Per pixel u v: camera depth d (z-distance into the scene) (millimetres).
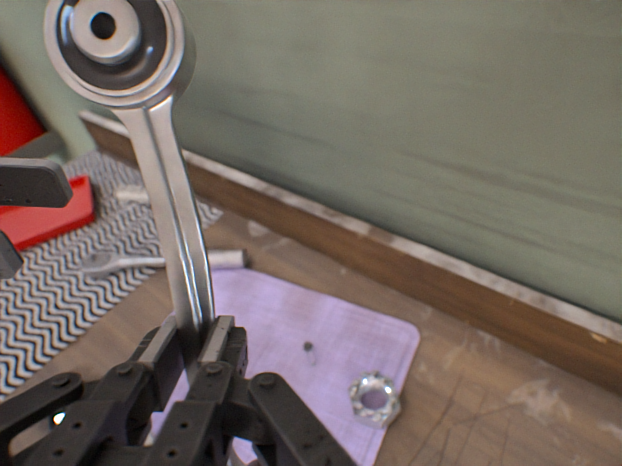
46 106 1048
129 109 157
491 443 387
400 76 358
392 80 365
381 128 408
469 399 418
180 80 160
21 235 714
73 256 661
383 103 387
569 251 364
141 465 96
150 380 144
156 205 162
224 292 559
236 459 182
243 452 411
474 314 455
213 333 164
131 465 103
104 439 116
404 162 418
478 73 314
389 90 374
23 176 178
